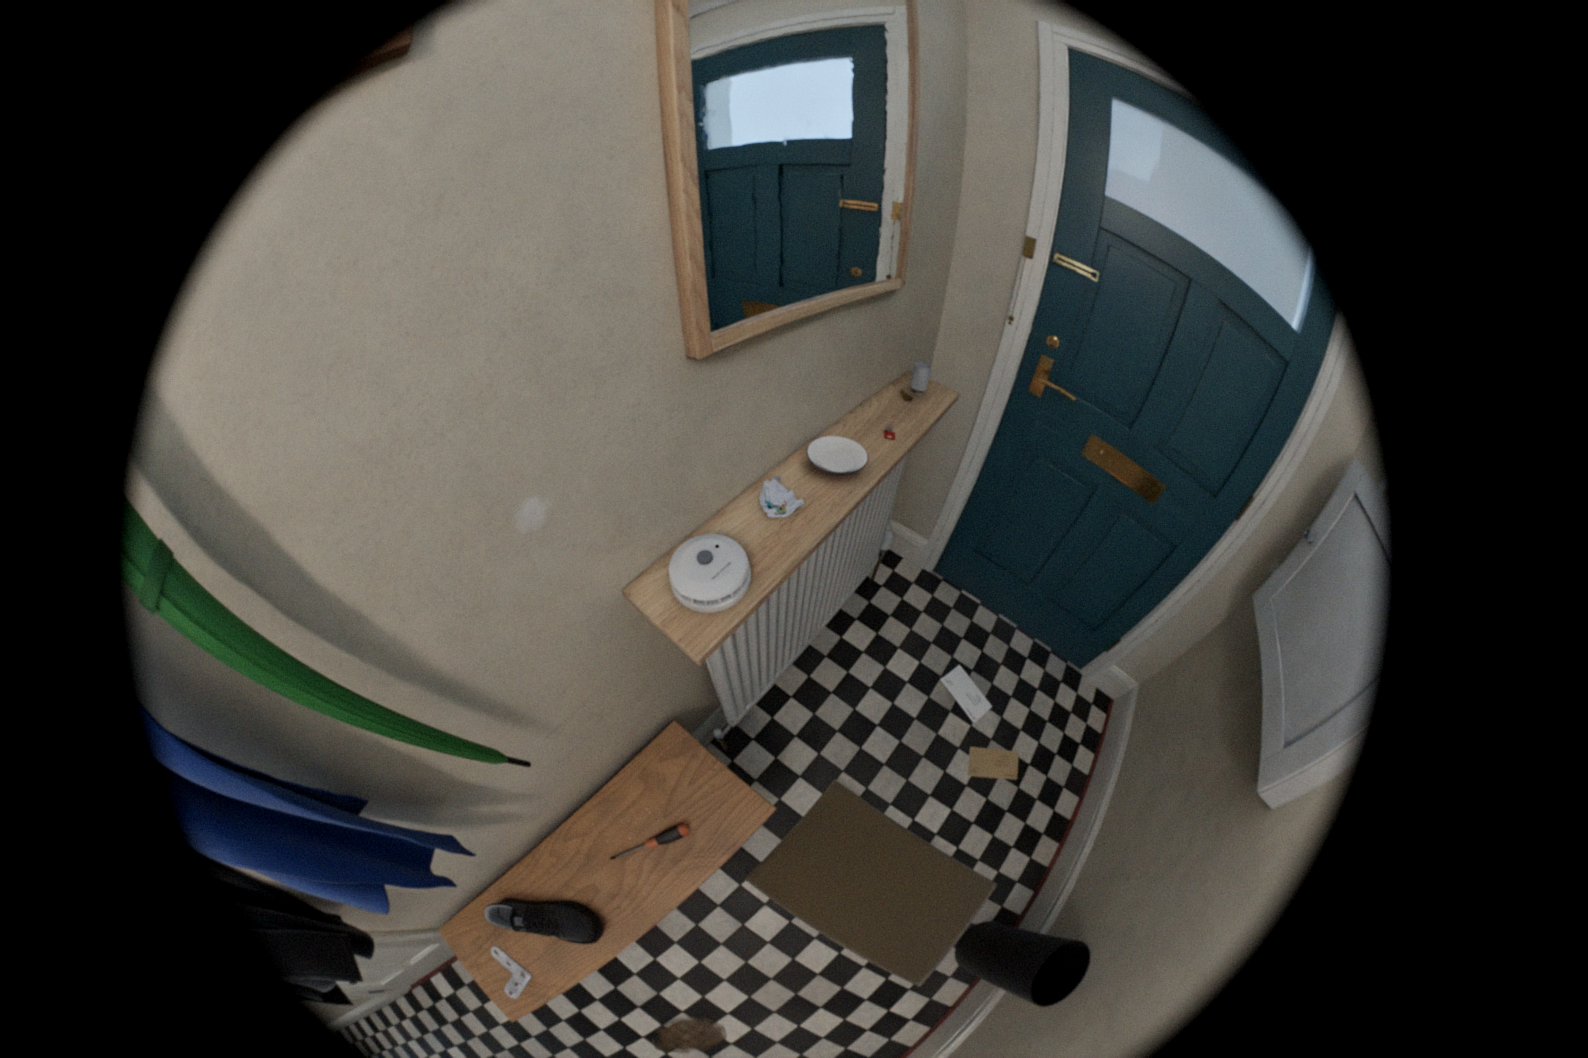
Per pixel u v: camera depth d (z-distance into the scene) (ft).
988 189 1.917
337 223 0.255
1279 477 1.119
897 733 4.141
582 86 0.420
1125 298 1.739
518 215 0.618
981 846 3.166
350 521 0.677
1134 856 1.725
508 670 1.445
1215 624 2.289
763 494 2.132
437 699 1.169
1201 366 1.486
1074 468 3.086
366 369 0.546
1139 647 3.351
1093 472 2.936
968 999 1.870
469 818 1.581
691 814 2.470
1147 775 2.348
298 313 0.306
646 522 1.714
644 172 0.764
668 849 2.296
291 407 0.404
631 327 1.121
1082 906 1.851
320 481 0.555
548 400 1.047
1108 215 1.338
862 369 2.501
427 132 0.261
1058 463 3.237
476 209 0.523
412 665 1.023
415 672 1.043
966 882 2.913
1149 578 2.907
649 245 0.965
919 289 2.505
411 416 0.718
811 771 3.939
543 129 0.470
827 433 2.505
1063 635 4.287
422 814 1.253
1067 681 4.267
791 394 2.038
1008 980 1.418
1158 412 2.061
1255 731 1.060
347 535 0.681
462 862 1.657
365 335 0.498
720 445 1.827
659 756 2.745
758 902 3.033
